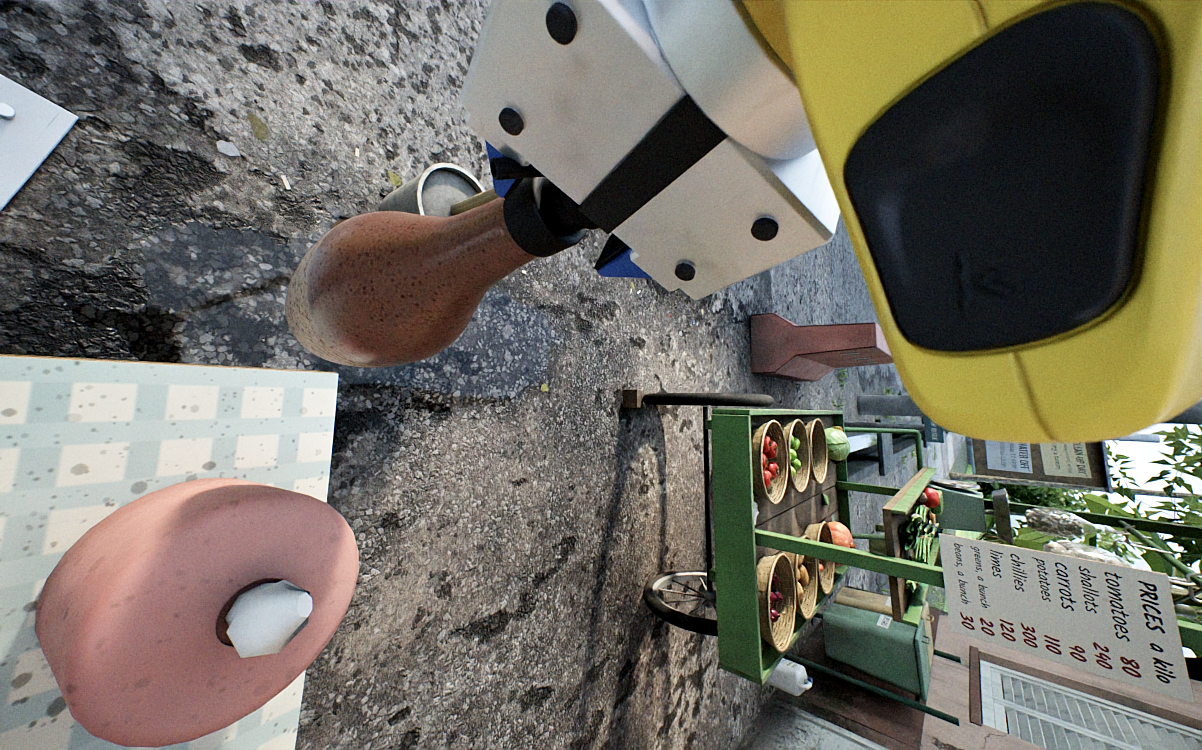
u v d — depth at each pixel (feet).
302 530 0.961
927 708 9.504
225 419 1.183
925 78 0.176
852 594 12.079
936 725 9.820
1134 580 3.124
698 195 0.365
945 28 0.167
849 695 10.487
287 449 1.277
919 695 9.762
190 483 1.100
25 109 2.585
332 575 1.000
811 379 12.941
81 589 0.843
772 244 0.379
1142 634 3.098
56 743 0.996
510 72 0.340
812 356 10.535
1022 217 0.166
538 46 0.315
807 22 0.191
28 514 0.969
